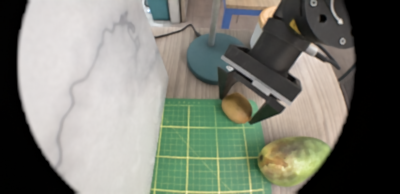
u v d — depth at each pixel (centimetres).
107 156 10.9
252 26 174.9
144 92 18.6
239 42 36.2
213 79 30.4
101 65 10.6
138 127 16.8
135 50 16.0
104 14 10.7
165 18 185.0
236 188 20.4
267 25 17.4
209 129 26.0
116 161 12.1
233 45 19.7
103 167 10.3
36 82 5.7
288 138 20.5
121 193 12.3
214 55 33.4
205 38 37.3
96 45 10.0
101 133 10.4
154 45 22.0
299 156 17.5
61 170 6.5
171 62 35.5
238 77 18.4
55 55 6.8
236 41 36.3
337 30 8.5
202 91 30.7
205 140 25.0
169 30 42.3
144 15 18.2
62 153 6.8
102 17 10.5
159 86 24.8
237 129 25.8
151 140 21.1
